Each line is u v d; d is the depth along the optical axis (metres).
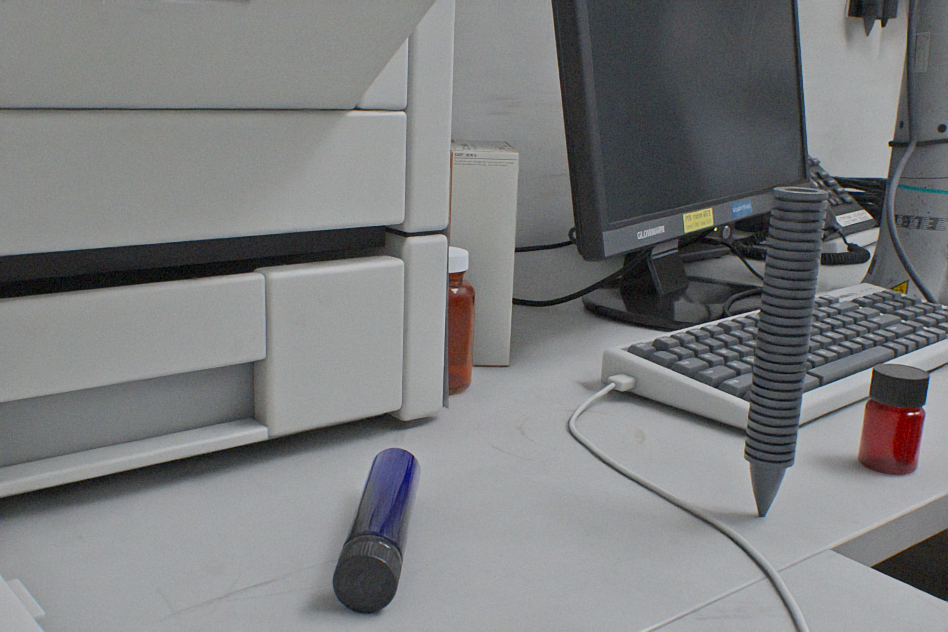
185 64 0.439
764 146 0.995
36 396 0.458
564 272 1.092
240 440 0.527
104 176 0.454
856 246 1.243
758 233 1.247
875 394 0.565
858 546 0.496
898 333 0.789
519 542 0.469
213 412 0.538
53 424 0.486
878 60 1.610
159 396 0.517
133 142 0.459
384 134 0.542
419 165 0.565
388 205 0.554
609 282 0.993
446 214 0.585
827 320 0.801
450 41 0.559
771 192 1.002
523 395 0.679
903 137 0.946
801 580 0.444
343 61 0.481
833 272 1.152
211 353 0.506
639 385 0.674
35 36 0.388
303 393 0.545
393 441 0.588
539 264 1.131
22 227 0.437
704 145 0.870
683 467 0.566
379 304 0.564
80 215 0.451
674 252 0.971
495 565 0.447
